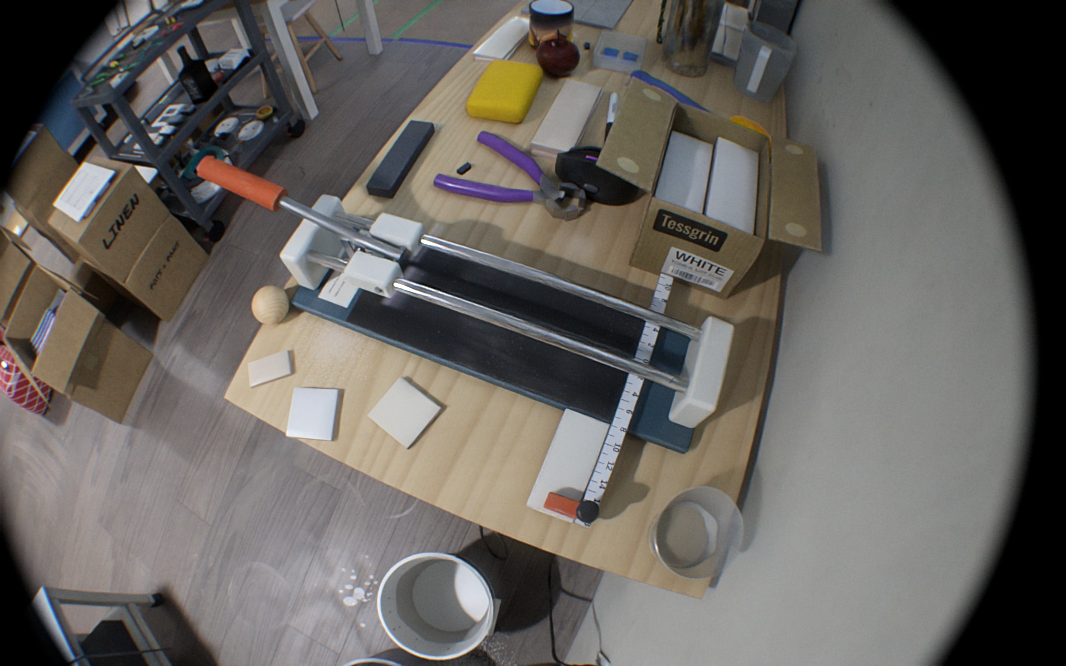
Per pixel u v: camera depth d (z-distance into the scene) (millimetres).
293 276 614
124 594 957
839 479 319
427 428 534
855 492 286
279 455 1333
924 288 256
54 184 1161
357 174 1722
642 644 617
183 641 1094
